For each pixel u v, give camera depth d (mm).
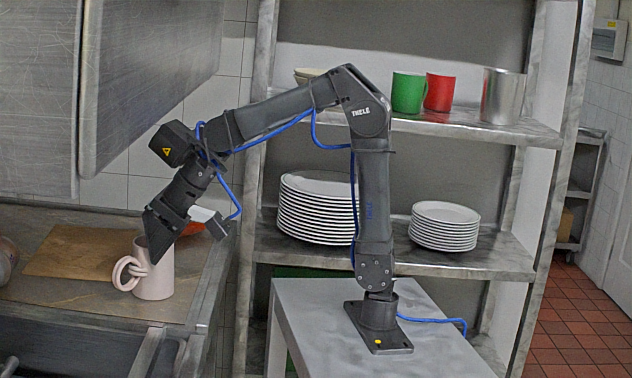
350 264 1523
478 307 1962
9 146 356
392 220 1832
